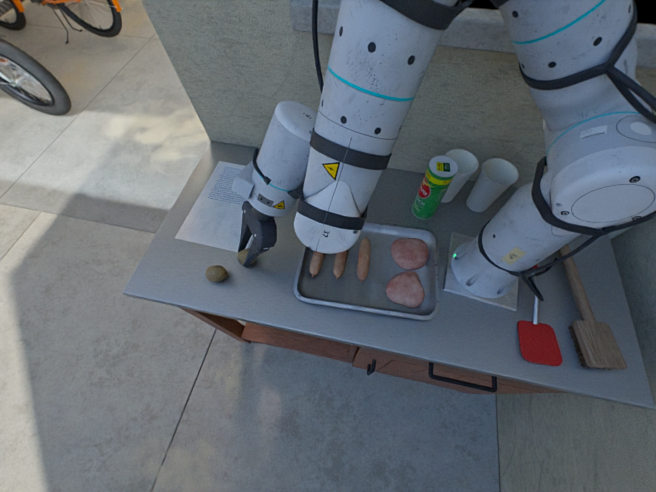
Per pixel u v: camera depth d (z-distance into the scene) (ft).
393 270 2.398
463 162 2.524
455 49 1.909
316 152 1.161
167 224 2.640
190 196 2.790
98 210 6.254
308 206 1.248
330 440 4.262
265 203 1.740
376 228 2.560
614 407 2.573
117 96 8.097
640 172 1.058
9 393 4.586
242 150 3.076
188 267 2.435
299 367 4.736
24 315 5.177
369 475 4.064
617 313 2.226
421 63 0.895
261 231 1.934
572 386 1.990
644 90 0.944
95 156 7.013
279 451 4.203
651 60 1.639
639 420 2.343
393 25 0.794
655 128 1.154
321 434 4.298
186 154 7.020
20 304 5.274
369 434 4.293
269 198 1.706
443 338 2.147
